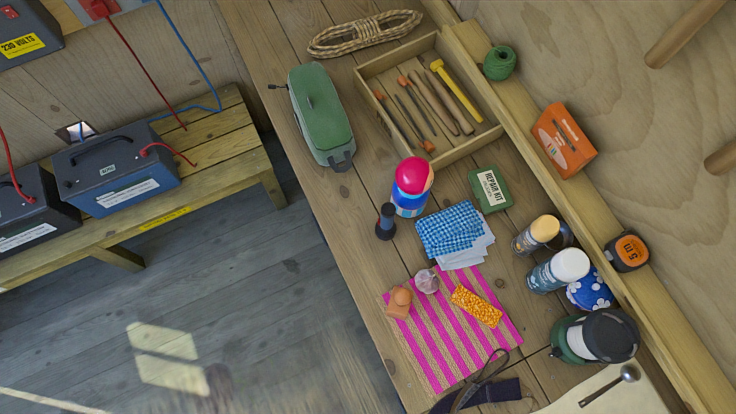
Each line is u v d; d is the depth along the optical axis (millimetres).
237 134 1690
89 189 1392
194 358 1822
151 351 1831
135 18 1335
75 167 1414
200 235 2005
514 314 1008
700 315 813
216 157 1657
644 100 733
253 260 1966
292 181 2097
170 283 1930
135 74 1520
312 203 1101
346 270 1043
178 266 1956
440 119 1165
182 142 1679
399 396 963
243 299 1907
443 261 1028
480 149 1152
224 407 1757
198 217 2035
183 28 1445
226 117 1716
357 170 1132
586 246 901
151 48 1457
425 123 1169
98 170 1410
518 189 1114
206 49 1567
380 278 1036
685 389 792
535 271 973
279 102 1202
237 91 1758
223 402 1763
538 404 942
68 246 1538
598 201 933
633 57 717
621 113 791
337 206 1098
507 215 1096
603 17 739
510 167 1135
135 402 1763
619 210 903
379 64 1183
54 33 1143
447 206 1098
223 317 1880
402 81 1190
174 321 1874
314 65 1109
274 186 1813
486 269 1044
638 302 860
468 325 994
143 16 1341
